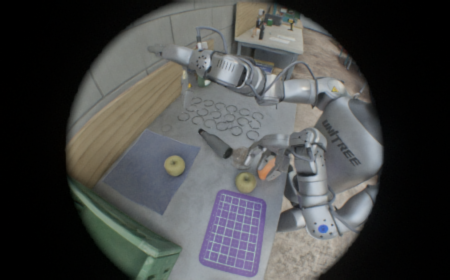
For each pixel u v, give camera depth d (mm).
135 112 566
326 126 327
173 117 707
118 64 481
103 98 479
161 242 301
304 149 283
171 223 424
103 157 486
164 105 726
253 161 567
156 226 415
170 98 751
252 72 266
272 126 690
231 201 469
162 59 685
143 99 582
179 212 445
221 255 375
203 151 589
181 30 715
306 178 268
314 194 259
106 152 493
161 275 272
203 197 477
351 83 2855
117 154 546
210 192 488
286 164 341
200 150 591
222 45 1262
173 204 459
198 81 852
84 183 430
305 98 345
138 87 534
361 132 253
